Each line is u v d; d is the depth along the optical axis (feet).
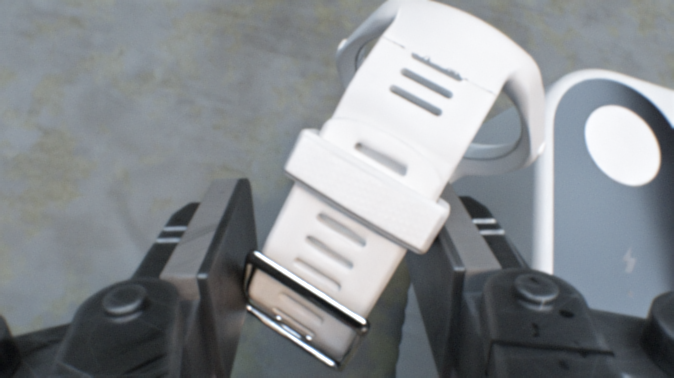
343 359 0.274
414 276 0.299
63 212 0.535
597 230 0.360
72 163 0.547
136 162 0.561
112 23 0.588
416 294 0.293
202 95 0.592
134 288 0.177
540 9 0.718
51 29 0.572
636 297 0.348
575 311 0.168
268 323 0.297
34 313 0.509
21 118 0.545
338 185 0.228
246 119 0.596
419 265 0.281
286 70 0.619
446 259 0.214
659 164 0.395
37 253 0.521
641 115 0.409
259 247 0.569
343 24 0.648
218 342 0.216
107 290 0.184
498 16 0.700
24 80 0.554
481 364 0.185
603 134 0.391
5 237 0.518
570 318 0.165
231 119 0.593
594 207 0.366
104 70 0.574
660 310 0.168
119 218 0.545
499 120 0.474
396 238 0.225
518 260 0.229
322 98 0.621
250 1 0.629
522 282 0.177
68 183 0.542
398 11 0.256
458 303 0.209
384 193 0.222
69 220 0.534
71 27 0.577
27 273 0.515
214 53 0.605
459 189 0.508
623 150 0.390
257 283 0.270
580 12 0.732
